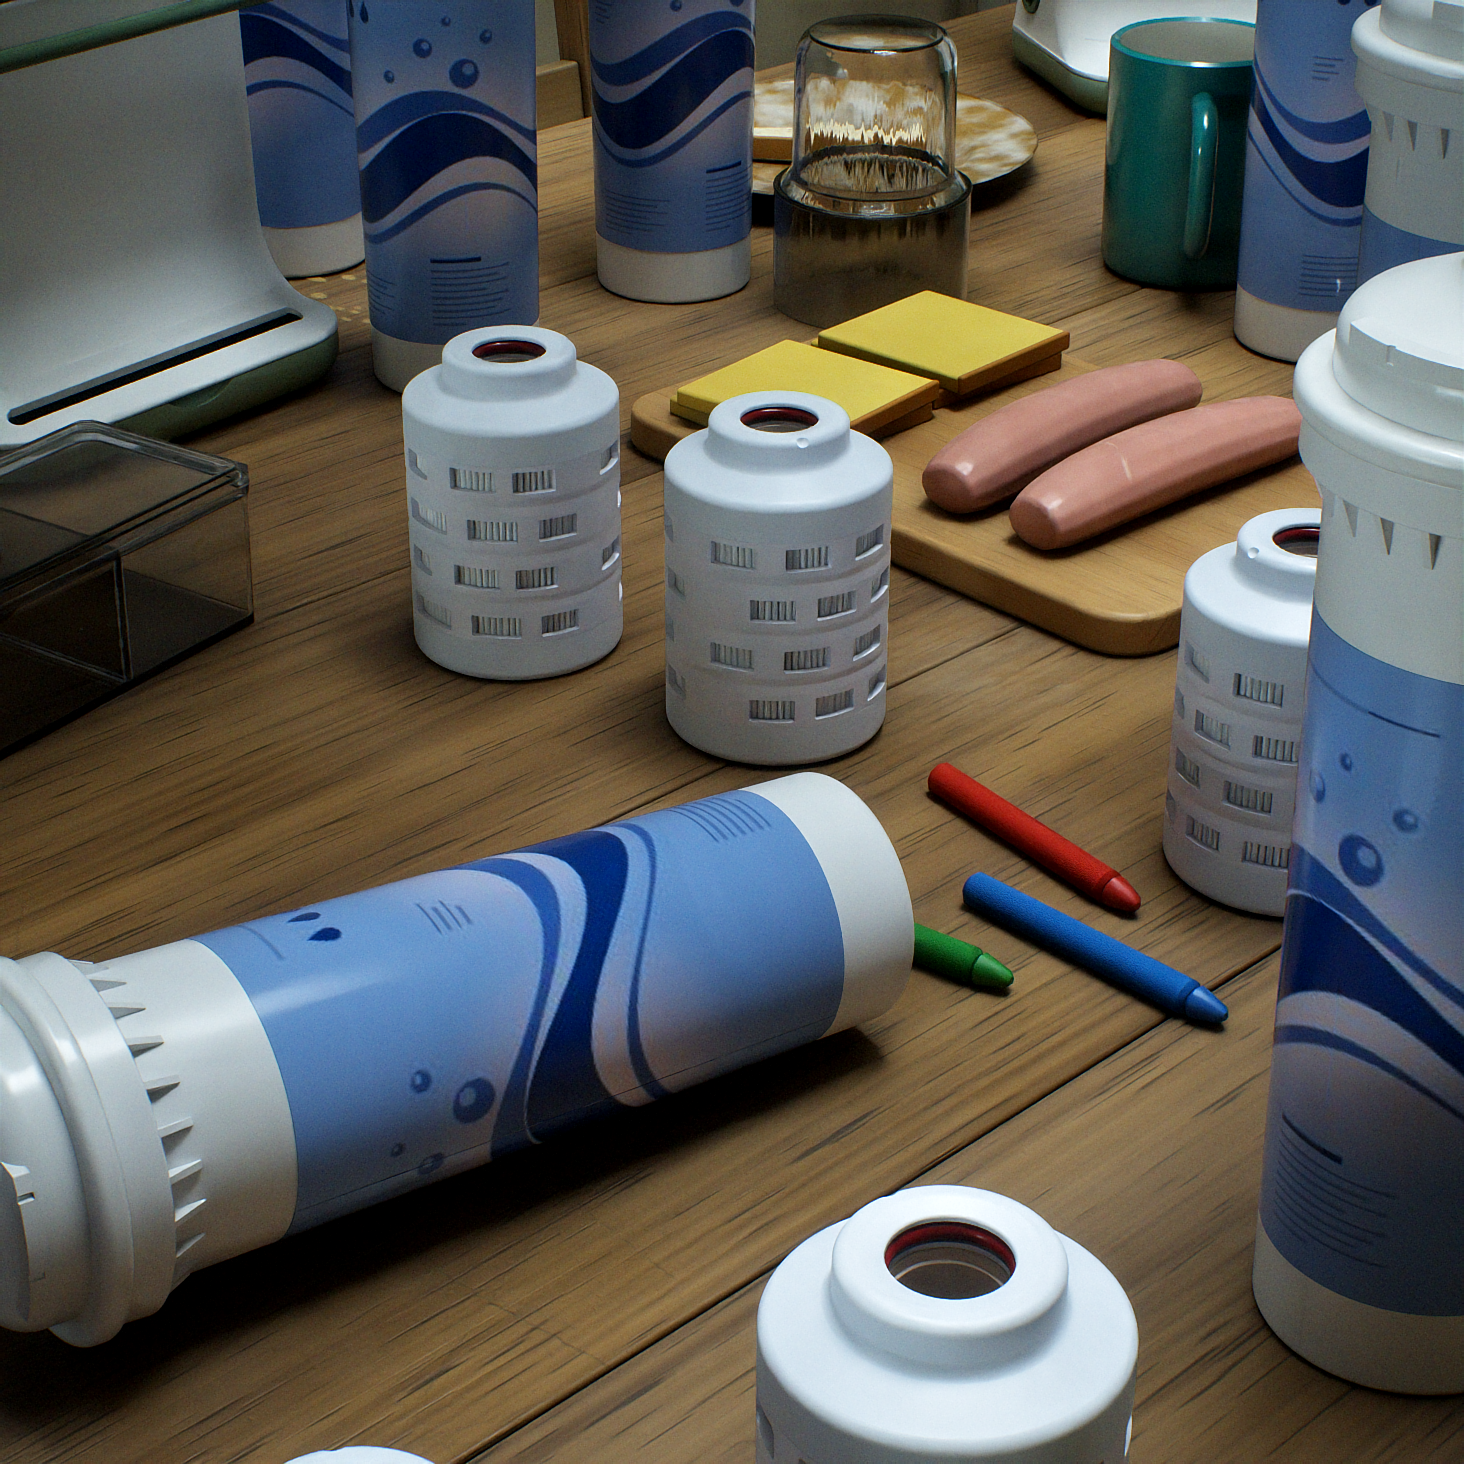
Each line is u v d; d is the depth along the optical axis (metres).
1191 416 1.030
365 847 0.847
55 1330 0.650
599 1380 0.644
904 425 1.084
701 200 1.230
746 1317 0.663
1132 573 0.976
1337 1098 0.613
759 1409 0.537
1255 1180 0.708
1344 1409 0.636
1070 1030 0.765
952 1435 0.499
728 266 1.252
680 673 0.890
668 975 0.692
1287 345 1.186
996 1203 0.532
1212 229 1.251
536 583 0.925
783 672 0.872
